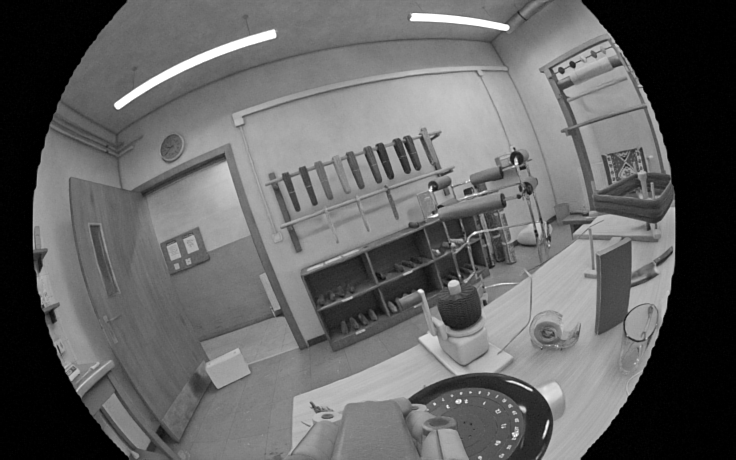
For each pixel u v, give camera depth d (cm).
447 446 6.6
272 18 155.4
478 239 230.1
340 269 232.1
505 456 8.1
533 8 148.8
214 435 115.2
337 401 41.7
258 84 216.4
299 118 225.2
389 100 243.4
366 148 212.9
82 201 101.5
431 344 48.3
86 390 34.9
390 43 244.3
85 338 83.8
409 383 40.6
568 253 58.4
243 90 213.5
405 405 11.2
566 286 45.1
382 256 240.2
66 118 79.8
